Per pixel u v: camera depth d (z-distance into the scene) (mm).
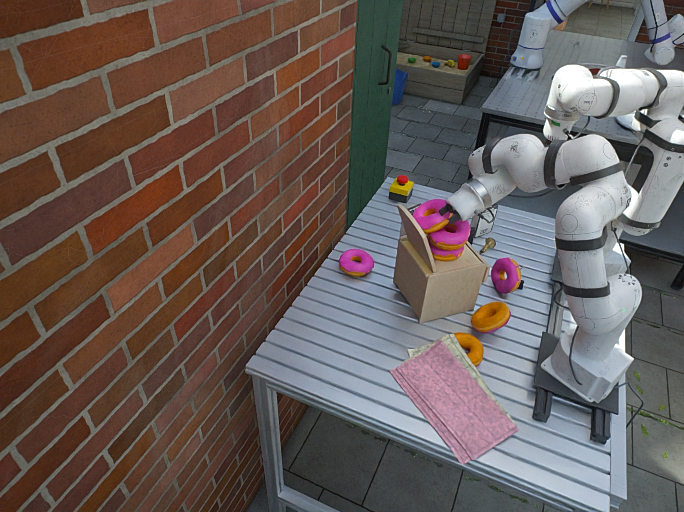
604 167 887
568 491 953
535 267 1481
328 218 1617
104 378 841
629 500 1804
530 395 1123
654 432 2027
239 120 985
